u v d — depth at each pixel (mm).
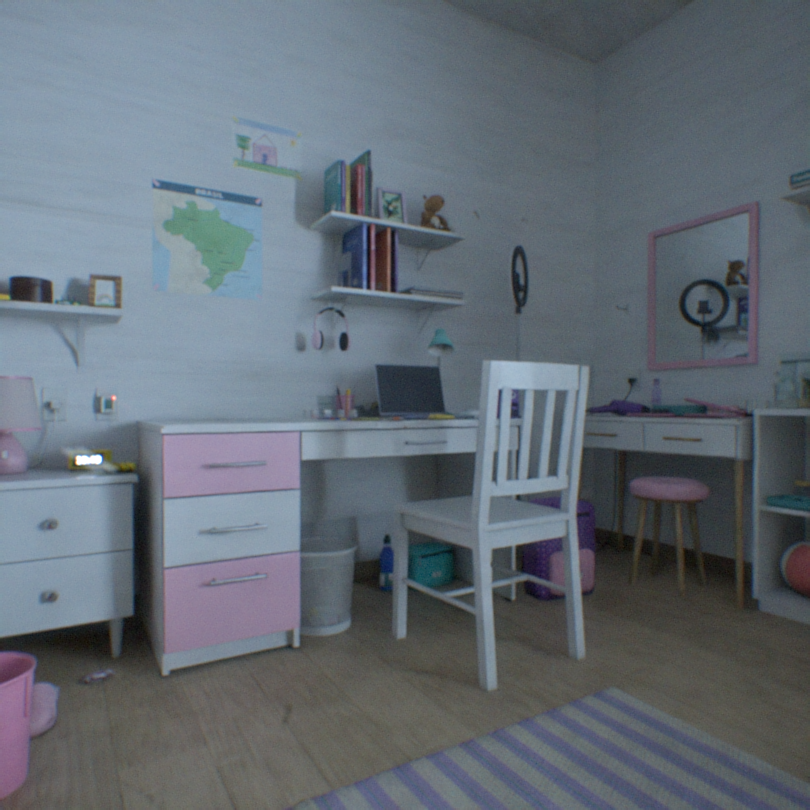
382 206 2571
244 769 1293
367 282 2487
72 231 2102
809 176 2246
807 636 2034
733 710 1541
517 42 3133
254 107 2427
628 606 2338
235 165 2388
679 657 1865
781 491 2357
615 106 3304
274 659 1852
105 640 2002
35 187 2045
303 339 2543
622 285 3270
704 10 2848
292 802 1185
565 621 2177
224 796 1203
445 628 2109
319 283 2578
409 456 2764
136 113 2204
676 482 2517
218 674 1749
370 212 2450
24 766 1249
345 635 2045
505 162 3099
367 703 1578
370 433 2030
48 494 1723
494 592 2514
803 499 2267
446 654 1889
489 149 3045
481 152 3019
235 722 1484
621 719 1487
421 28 2831
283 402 2500
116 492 1813
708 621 2176
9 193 2007
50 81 2064
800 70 2482
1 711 1184
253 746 1380
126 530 1828
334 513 2574
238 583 1805
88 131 2125
